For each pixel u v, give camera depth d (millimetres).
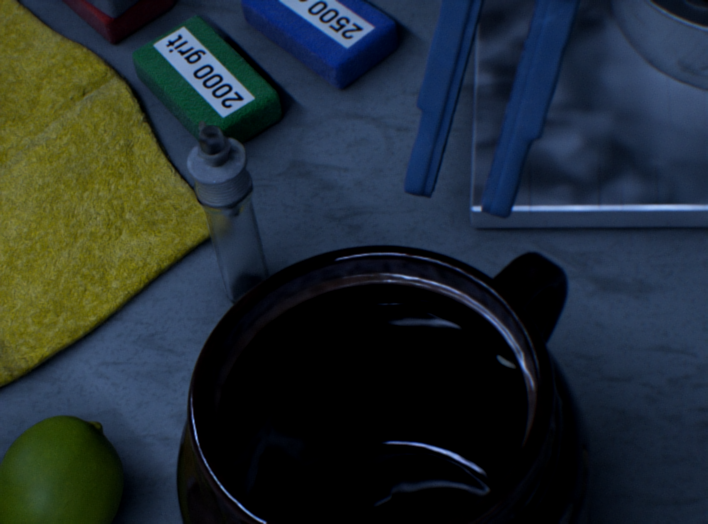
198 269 962
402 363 840
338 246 953
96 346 946
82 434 847
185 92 1008
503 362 801
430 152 684
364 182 975
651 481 838
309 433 857
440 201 958
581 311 901
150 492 889
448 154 975
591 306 901
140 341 942
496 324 742
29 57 1070
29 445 843
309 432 856
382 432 864
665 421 855
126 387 927
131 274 963
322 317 810
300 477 862
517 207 923
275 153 999
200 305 948
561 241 928
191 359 930
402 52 1024
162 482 891
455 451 856
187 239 969
